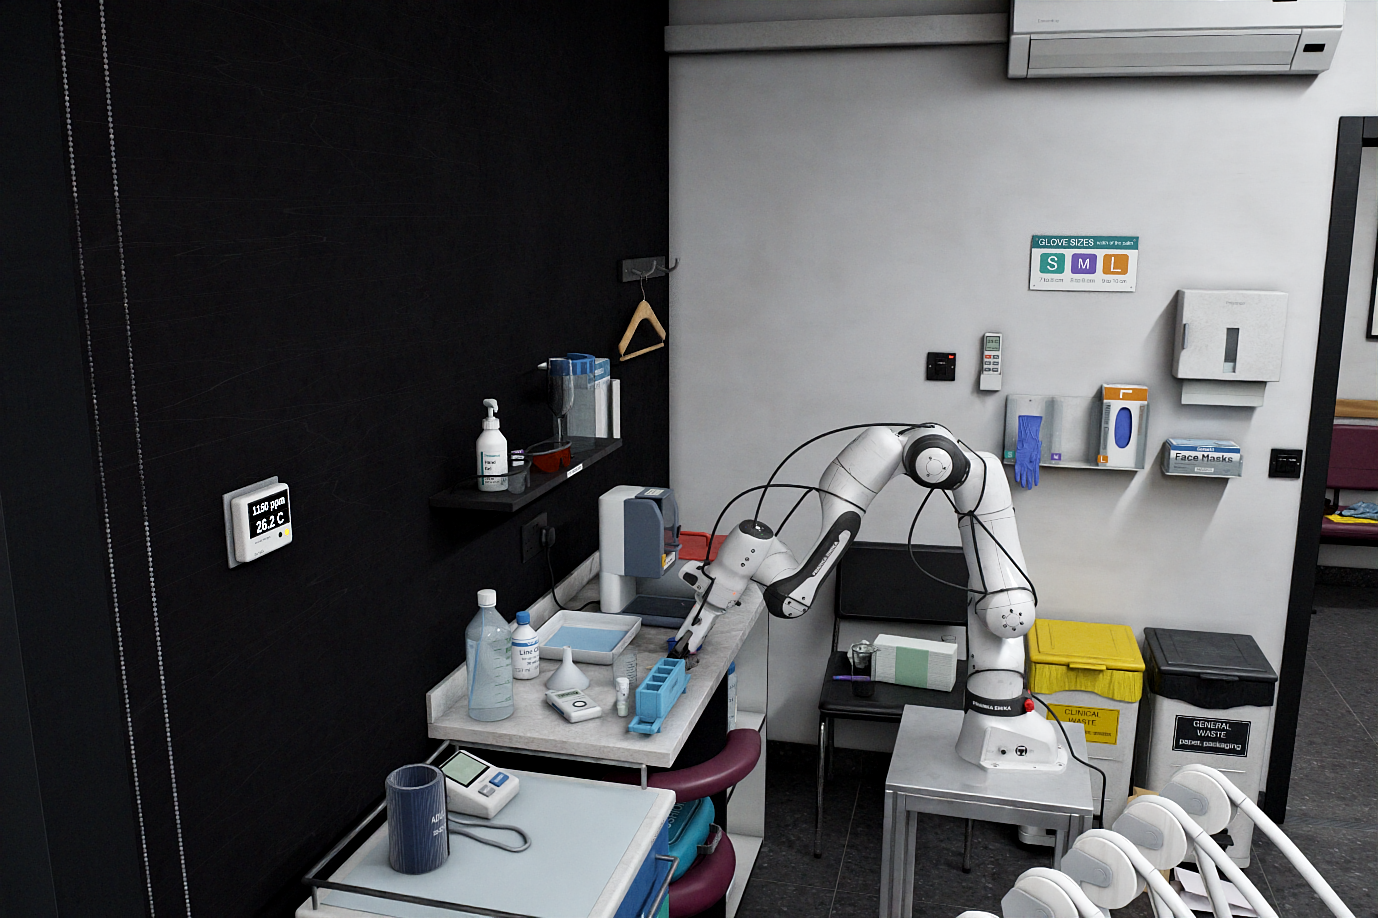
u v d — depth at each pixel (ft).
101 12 3.813
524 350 8.274
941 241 11.225
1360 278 18.161
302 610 5.653
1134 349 10.963
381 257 6.228
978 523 7.197
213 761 5.014
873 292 11.489
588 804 6.194
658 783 6.894
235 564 5.083
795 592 7.276
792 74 11.272
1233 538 11.066
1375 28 9.908
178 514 4.717
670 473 12.414
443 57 6.800
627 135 10.363
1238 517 11.017
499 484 7.064
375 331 6.209
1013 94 10.792
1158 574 11.315
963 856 10.653
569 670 7.575
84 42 4.064
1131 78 10.502
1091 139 10.694
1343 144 10.119
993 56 10.770
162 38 4.458
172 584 4.700
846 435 11.843
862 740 12.454
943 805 7.171
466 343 7.329
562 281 8.951
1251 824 10.401
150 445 4.531
